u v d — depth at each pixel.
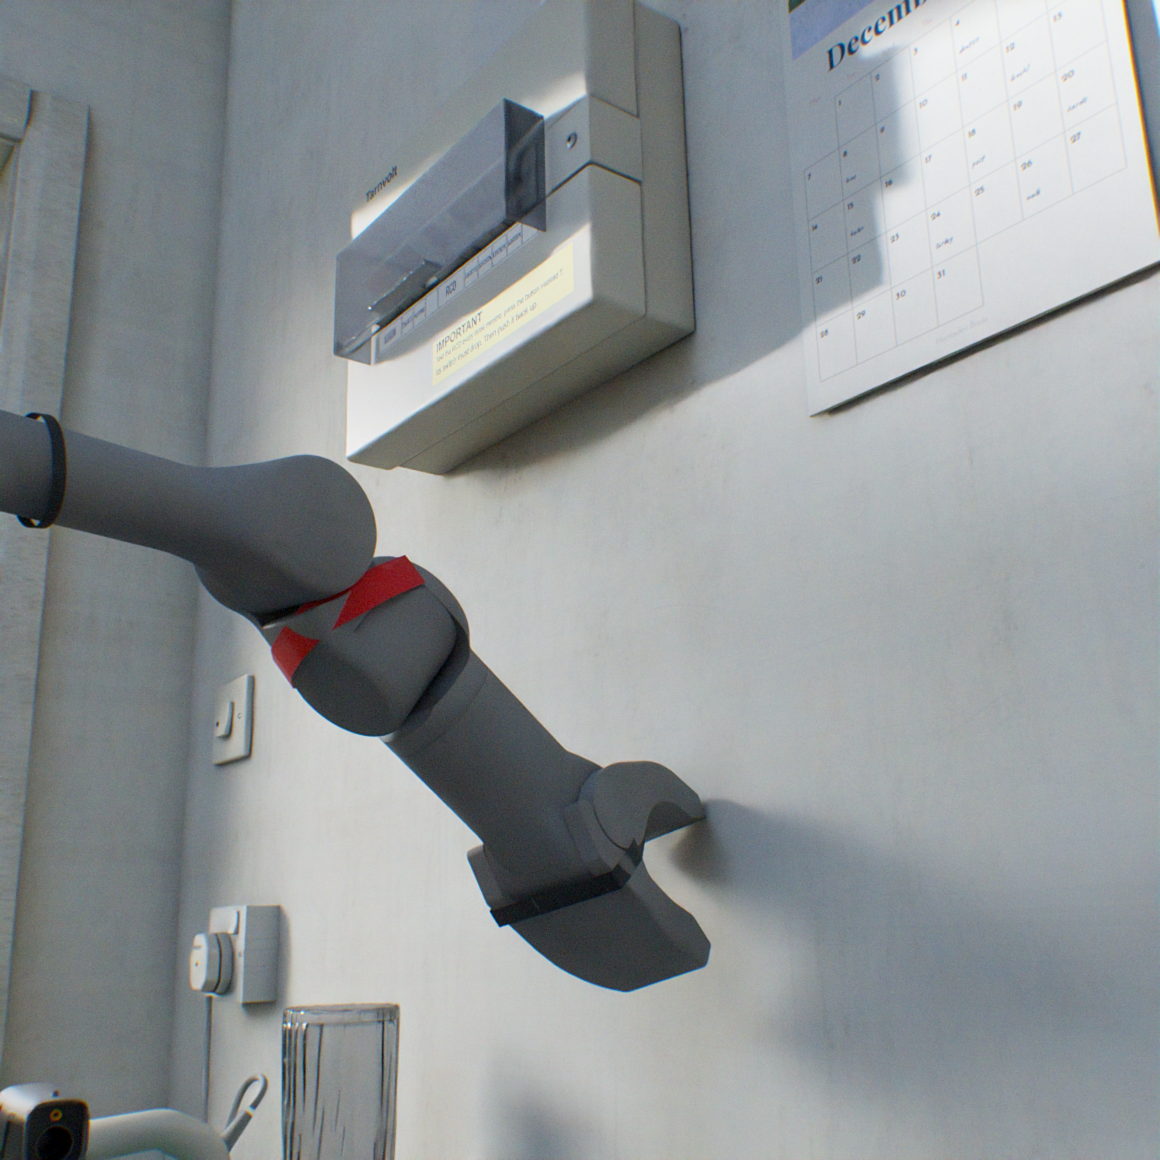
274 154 1.495
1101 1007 0.533
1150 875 0.524
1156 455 0.549
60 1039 1.295
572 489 0.901
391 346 0.968
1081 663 0.563
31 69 1.515
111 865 1.364
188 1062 1.314
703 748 0.753
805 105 0.753
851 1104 0.630
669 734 0.780
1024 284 0.608
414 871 1.002
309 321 1.336
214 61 1.675
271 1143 1.135
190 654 1.471
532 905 0.660
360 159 1.289
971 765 0.602
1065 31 0.611
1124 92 0.580
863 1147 0.620
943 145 0.662
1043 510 0.590
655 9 0.903
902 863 0.626
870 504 0.675
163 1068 1.349
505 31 0.995
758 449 0.752
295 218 1.411
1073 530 0.576
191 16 1.669
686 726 0.768
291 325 1.375
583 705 0.855
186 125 1.627
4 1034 1.264
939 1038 0.594
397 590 0.611
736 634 0.744
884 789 0.641
